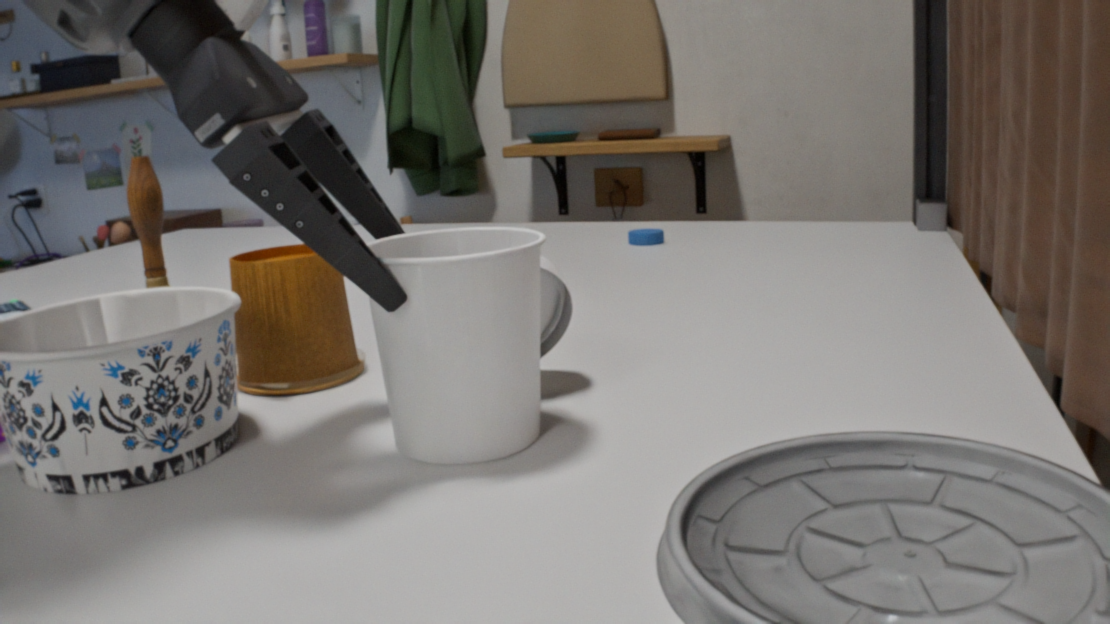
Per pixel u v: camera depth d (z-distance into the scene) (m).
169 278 1.009
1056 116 0.516
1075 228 0.432
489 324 0.416
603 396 0.521
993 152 0.756
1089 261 0.415
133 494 0.408
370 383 0.569
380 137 1.935
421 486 0.409
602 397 0.519
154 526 0.374
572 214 1.839
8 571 0.333
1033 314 0.560
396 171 1.943
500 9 1.780
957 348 0.570
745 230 1.109
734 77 1.669
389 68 1.685
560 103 1.732
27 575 0.330
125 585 0.323
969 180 0.904
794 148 1.666
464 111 1.731
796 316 0.677
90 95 1.979
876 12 1.558
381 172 1.955
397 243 0.477
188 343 0.422
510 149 1.667
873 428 0.445
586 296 0.787
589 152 1.620
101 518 0.382
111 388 0.397
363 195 0.477
